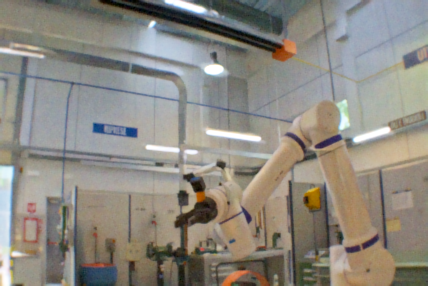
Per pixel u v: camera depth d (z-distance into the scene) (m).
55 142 8.747
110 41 9.965
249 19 10.164
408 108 6.922
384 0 7.556
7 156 7.883
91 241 5.557
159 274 5.667
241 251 1.193
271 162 1.460
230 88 12.193
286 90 10.679
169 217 6.392
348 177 1.336
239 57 12.520
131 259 5.457
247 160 12.004
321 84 9.355
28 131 8.281
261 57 11.768
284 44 6.386
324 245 5.044
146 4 5.109
